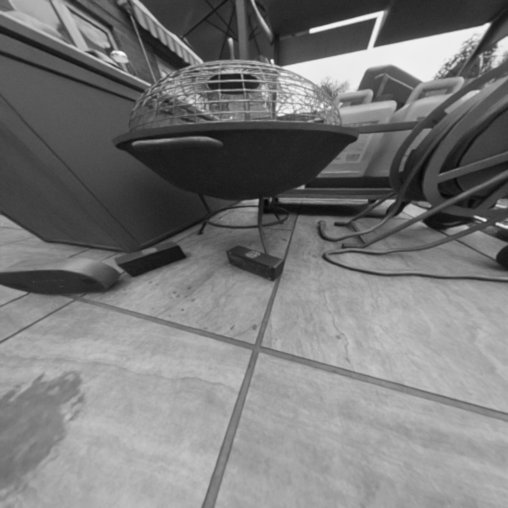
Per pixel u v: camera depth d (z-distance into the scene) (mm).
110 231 415
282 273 392
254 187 289
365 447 148
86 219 403
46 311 307
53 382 202
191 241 583
